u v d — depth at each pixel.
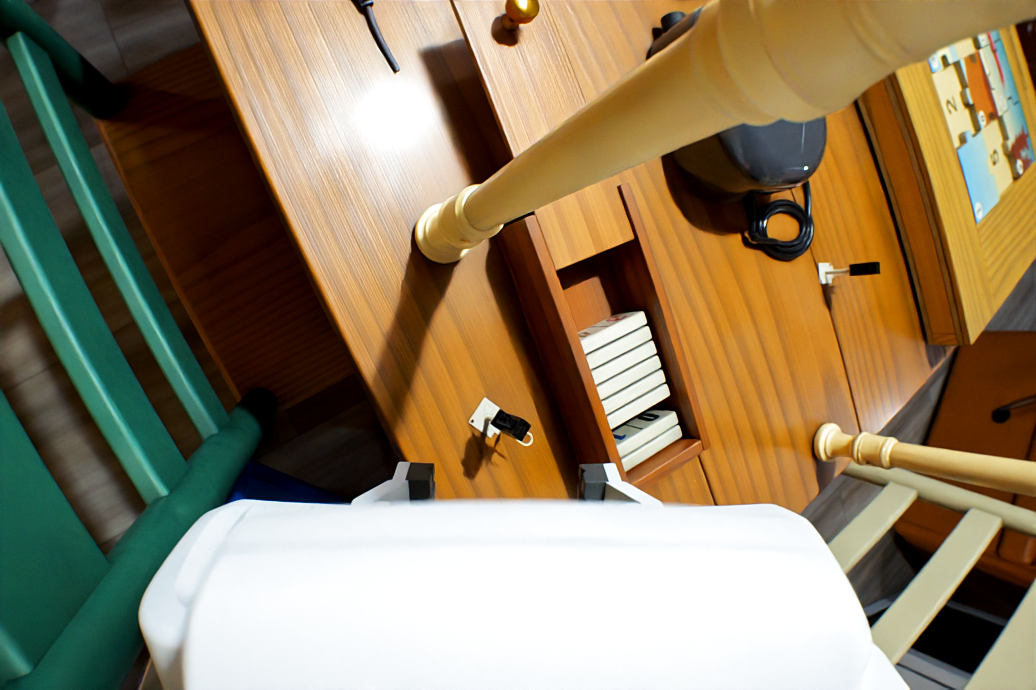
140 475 0.235
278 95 0.254
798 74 0.076
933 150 0.393
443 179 0.288
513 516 0.052
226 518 0.163
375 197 0.275
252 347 0.523
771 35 0.075
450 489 0.295
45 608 0.127
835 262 0.410
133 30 0.818
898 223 0.438
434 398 0.290
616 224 0.283
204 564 0.139
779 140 0.298
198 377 0.369
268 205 0.523
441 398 0.292
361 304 0.274
